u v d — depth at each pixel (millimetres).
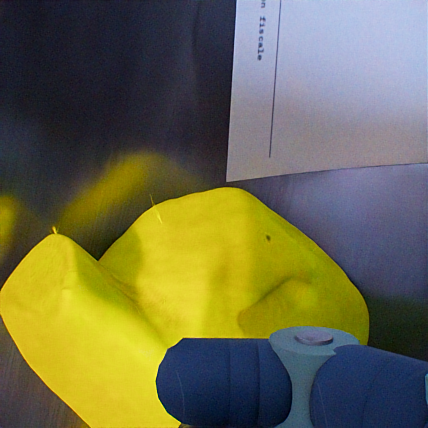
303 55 183
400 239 213
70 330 149
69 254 151
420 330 223
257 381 113
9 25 157
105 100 169
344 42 189
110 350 151
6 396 174
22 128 163
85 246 174
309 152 190
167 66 173
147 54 171
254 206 163
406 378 105
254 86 176
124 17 167
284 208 195
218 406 113
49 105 164
